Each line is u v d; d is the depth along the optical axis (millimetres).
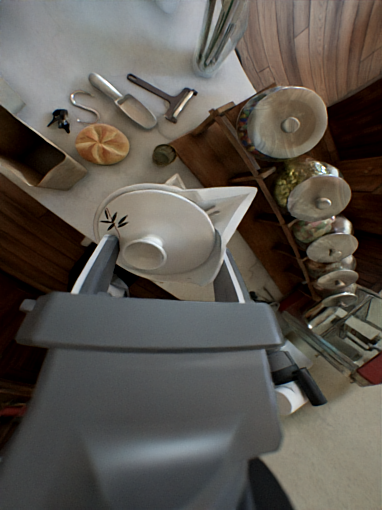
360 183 1032
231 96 333
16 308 965
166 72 279
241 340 60
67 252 1237
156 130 339
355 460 474
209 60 255
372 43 1045
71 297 60
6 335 776
